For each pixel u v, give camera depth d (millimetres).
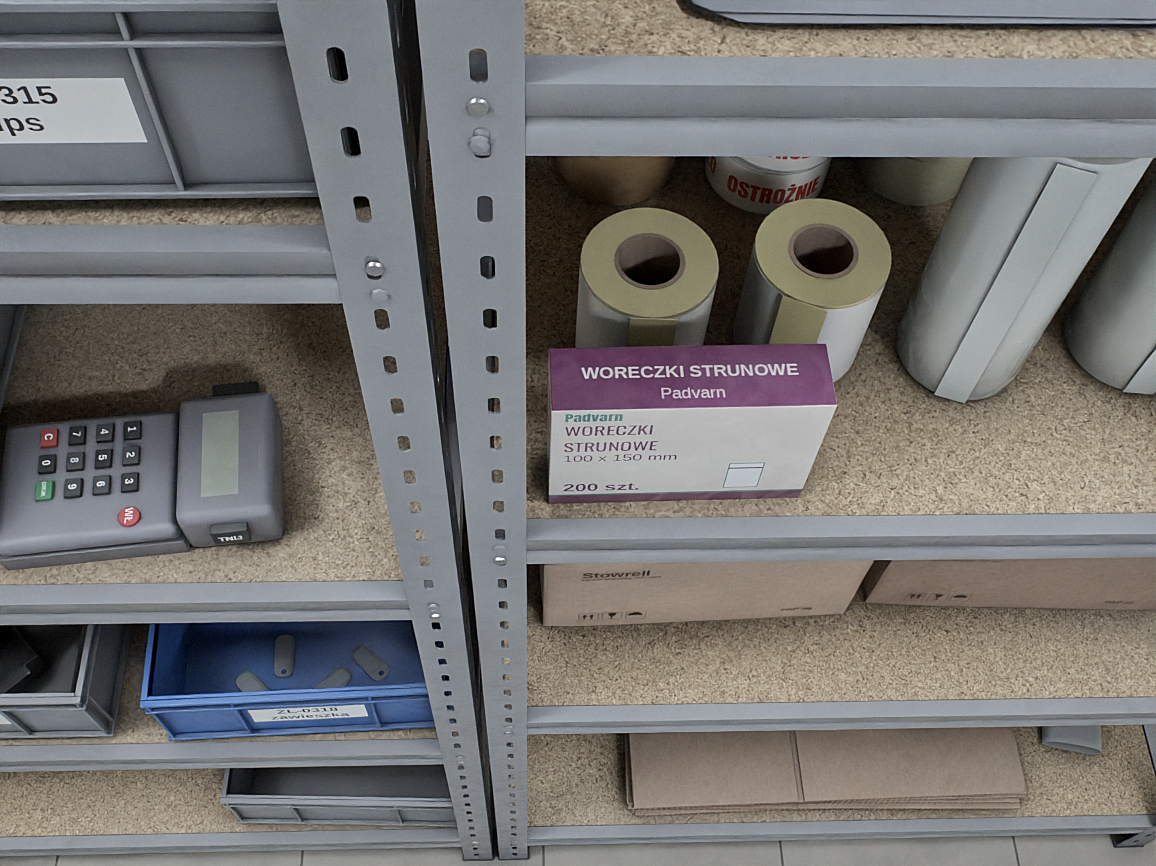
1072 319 886
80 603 881
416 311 585
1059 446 859
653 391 729
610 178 930
